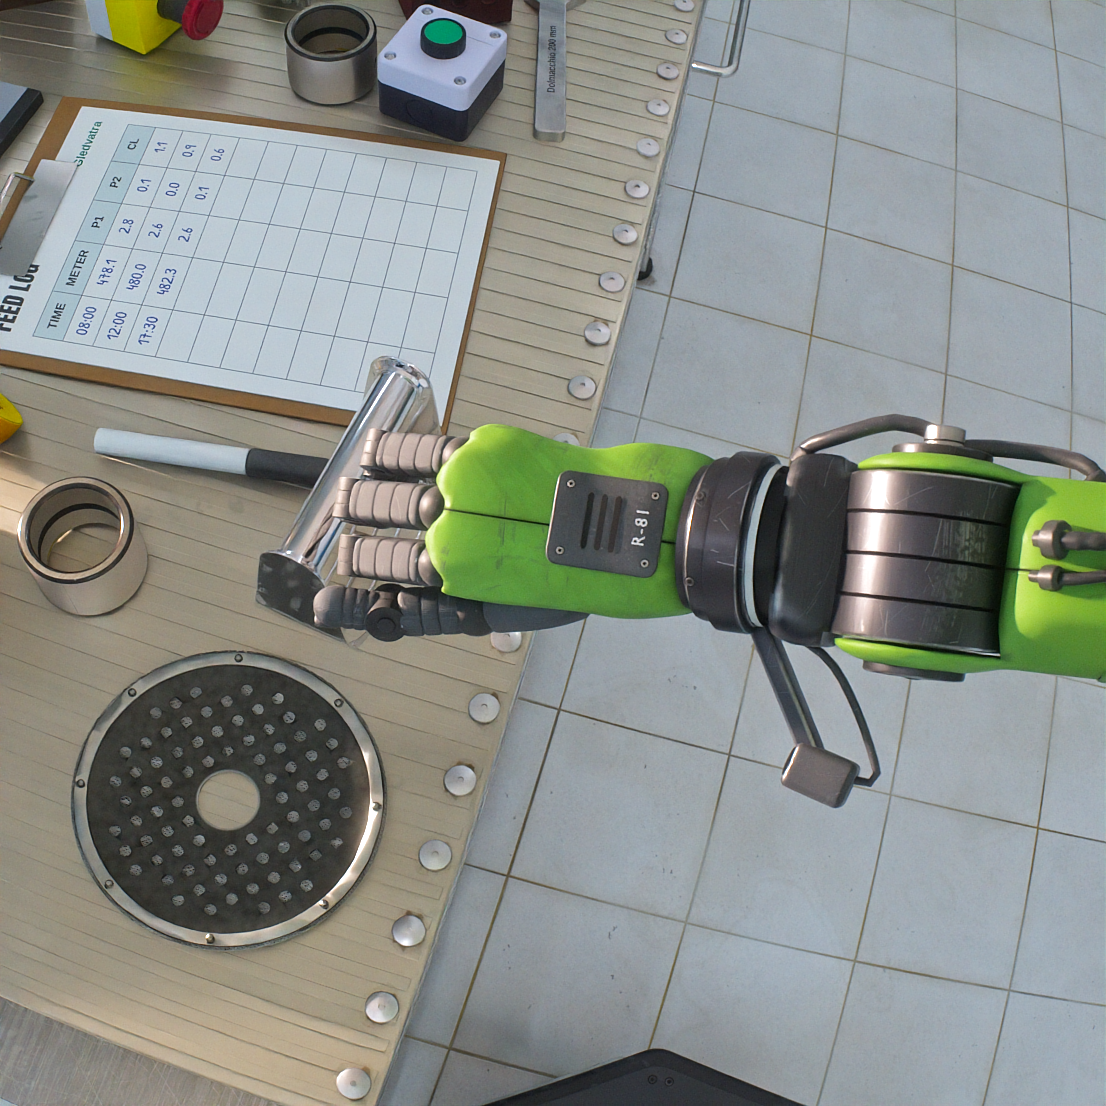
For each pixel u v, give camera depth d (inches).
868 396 65.45
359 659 26.47
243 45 36.37
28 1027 42.03
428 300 31.06
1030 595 14.58
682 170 74.18
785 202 72.74
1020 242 70.94
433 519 18.73
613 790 55.03
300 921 23.18
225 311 31.08
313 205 32.78
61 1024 42.12
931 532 15.24
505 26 36.54
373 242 32.06
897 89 77.95
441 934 51.90
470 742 25.39
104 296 31.46
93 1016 22.53
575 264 31.70
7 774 25.23
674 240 71.34
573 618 18.71
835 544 16.69
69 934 23.42
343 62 33.54
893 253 70.58
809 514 16.81
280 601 24.07
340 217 32.53
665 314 68.66
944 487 15.25
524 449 18.53
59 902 23.78
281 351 30.40
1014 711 55.61
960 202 72.66
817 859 52.65
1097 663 14.31
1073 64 79.76
